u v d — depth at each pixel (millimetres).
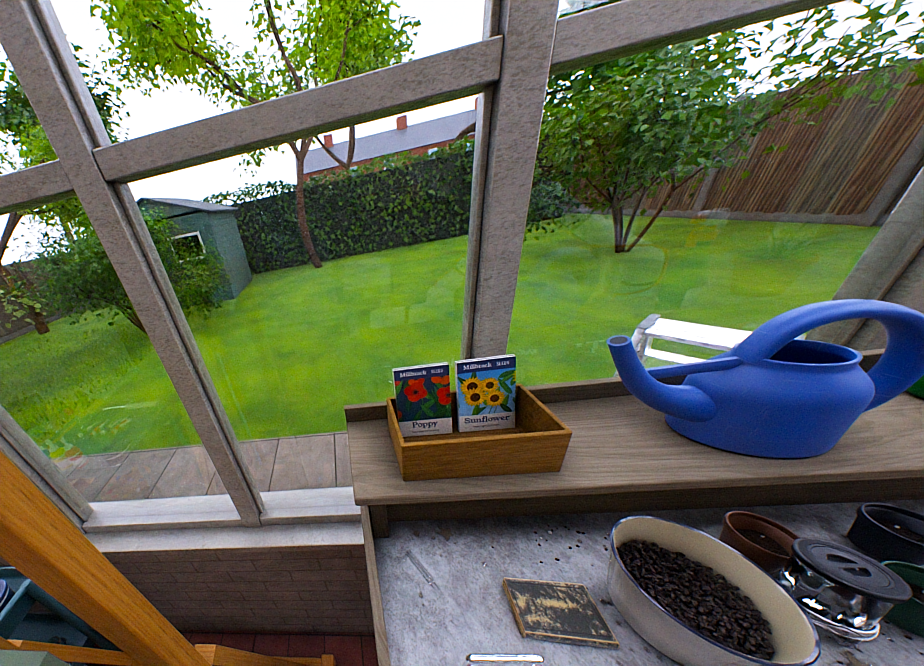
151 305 525
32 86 382
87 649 631
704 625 385
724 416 341
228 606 1093
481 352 524
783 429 317
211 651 459
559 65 345
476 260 465
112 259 488
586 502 578
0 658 253
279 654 1115
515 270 452
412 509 628
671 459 358
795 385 304
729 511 553
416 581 550
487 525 612
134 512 941
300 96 370
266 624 1151
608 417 430
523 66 340
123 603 305
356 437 492
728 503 552
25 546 232
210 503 960
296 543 792
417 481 397
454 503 609
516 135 371
